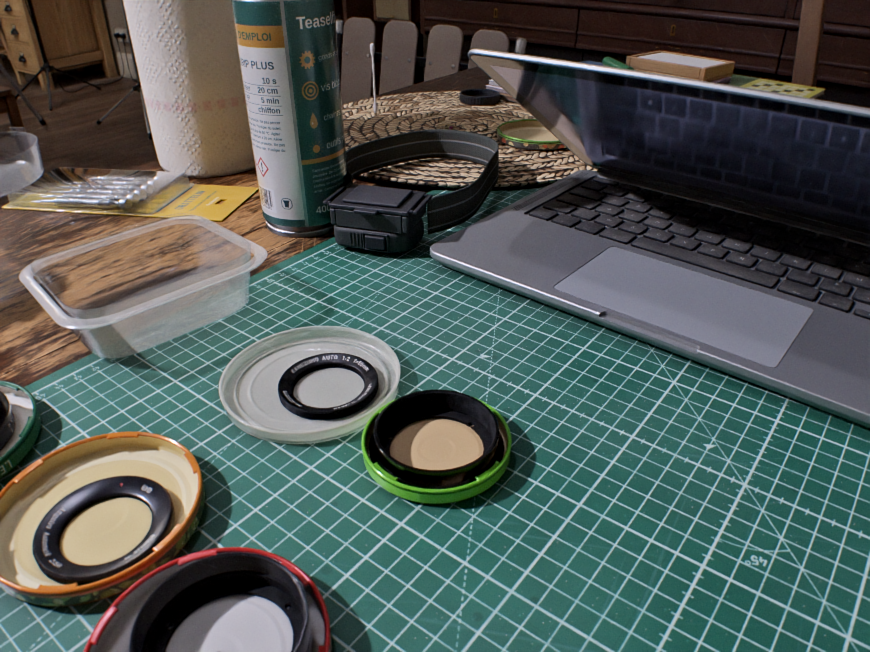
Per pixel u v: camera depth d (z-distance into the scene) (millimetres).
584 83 368
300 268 436
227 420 306
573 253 423
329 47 430
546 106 439
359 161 558
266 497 266
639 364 340
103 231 500
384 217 432
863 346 330
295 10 403
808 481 268
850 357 322
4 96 2342
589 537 247
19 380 339
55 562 232
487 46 1142
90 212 530
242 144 597
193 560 228
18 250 474
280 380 322
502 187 551
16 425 301
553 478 273
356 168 558
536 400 317
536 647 209
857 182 351
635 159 485
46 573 228
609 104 387
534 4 2122
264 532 251
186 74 549
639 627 215
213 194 557
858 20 1606
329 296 404
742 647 207
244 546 245
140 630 201
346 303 396
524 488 269
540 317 380
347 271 431
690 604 221
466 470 261
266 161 457
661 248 429
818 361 320
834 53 1671
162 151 600
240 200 545
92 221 517
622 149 472
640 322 352
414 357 348
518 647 210
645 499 262
